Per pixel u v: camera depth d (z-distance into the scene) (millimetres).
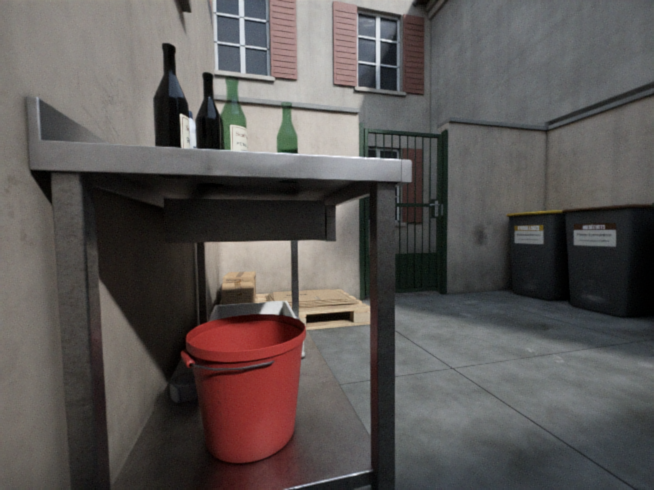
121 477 610
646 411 1219
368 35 6234
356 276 3250
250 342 859
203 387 636
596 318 2504
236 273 2742
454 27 5726
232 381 609
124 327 725
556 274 3109
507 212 3704
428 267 3500
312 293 2756
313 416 806
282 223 949
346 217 3187
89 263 466
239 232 917
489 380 1488
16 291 394
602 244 2602
